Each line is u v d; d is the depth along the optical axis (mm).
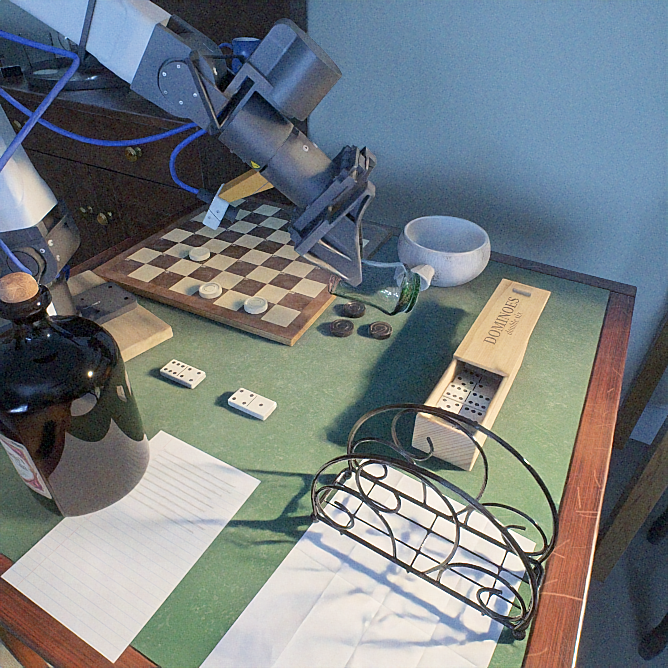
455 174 1327
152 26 425
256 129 478
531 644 385
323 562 432
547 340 673
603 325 700
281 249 828
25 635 385
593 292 764
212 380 604
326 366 627
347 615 399
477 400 544
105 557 433
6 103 1316
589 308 731
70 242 584
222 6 1355
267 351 647
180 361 630
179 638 385
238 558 434
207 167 1131
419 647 382
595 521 466
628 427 1382
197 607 403
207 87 445
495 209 1325
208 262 793
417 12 1172
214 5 1365
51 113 1254
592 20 1030
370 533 453
